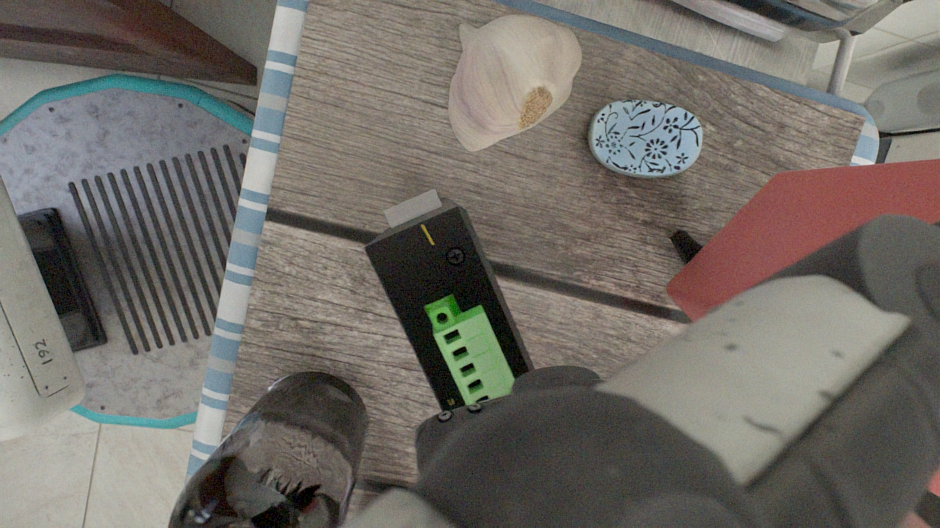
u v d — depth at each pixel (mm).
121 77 810
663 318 288
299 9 250
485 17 255
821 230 168
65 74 1032
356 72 254
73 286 830
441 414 103
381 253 131
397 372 279
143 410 888
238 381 271
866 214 157
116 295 854
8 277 387
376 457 285
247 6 1045
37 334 399
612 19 282
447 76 258
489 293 135
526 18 211
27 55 961
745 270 184
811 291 52
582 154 270
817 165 283
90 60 952
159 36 721
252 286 265
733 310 53
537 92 219
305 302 268
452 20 254
